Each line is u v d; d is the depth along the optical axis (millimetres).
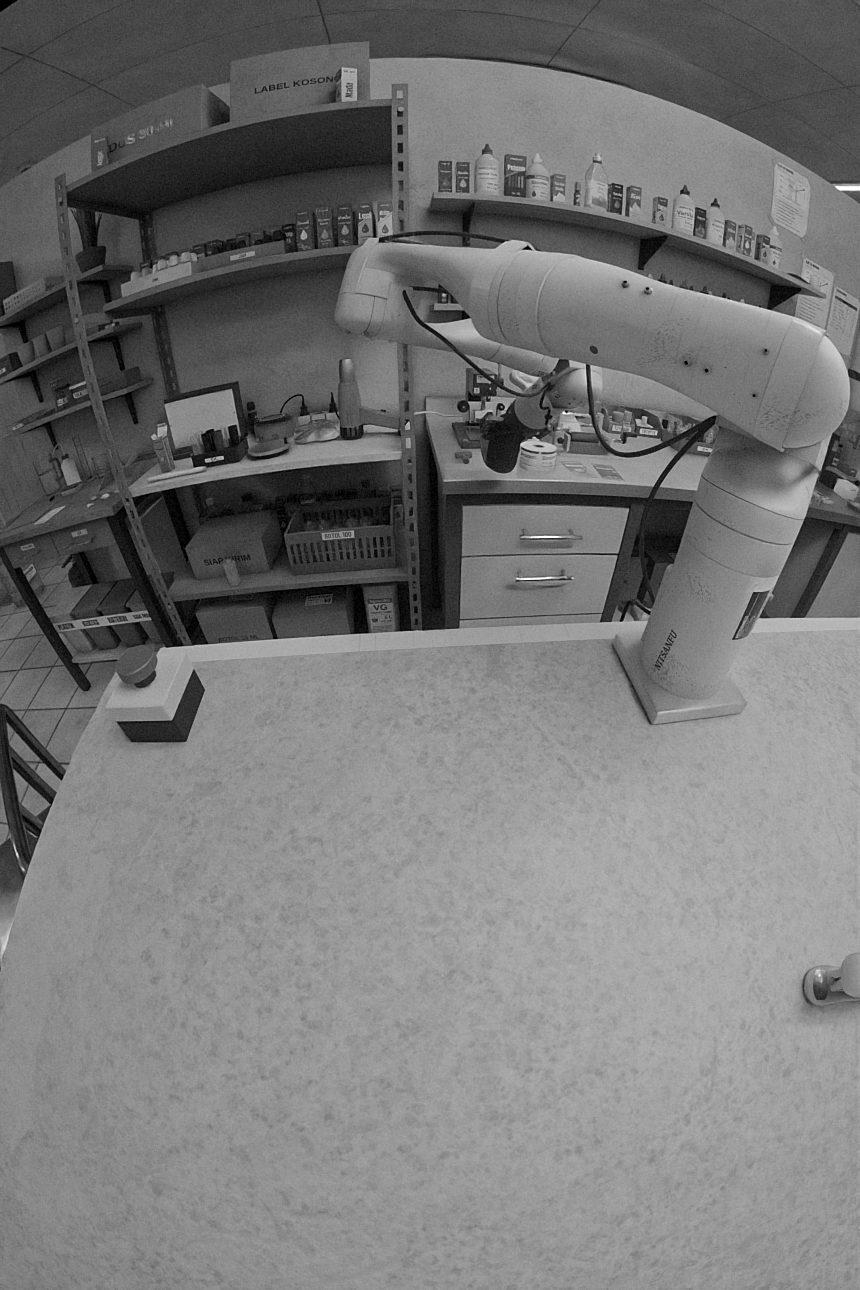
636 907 263
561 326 263
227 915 258
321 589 1574
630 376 1351
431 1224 117
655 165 759
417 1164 148
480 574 1161
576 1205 121
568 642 464
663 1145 142
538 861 293
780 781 326
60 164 465
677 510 1766
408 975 237
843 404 164
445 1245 106
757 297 1067
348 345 1231
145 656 335
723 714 382
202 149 477
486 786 340
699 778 337
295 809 323
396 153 538
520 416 688
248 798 328
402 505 1603
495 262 264
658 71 721
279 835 306
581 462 1067
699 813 313
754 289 1045
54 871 259
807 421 185
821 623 506
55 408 1135
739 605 301
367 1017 216
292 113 428
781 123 733
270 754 360
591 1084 180
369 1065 194
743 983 211
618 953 241
